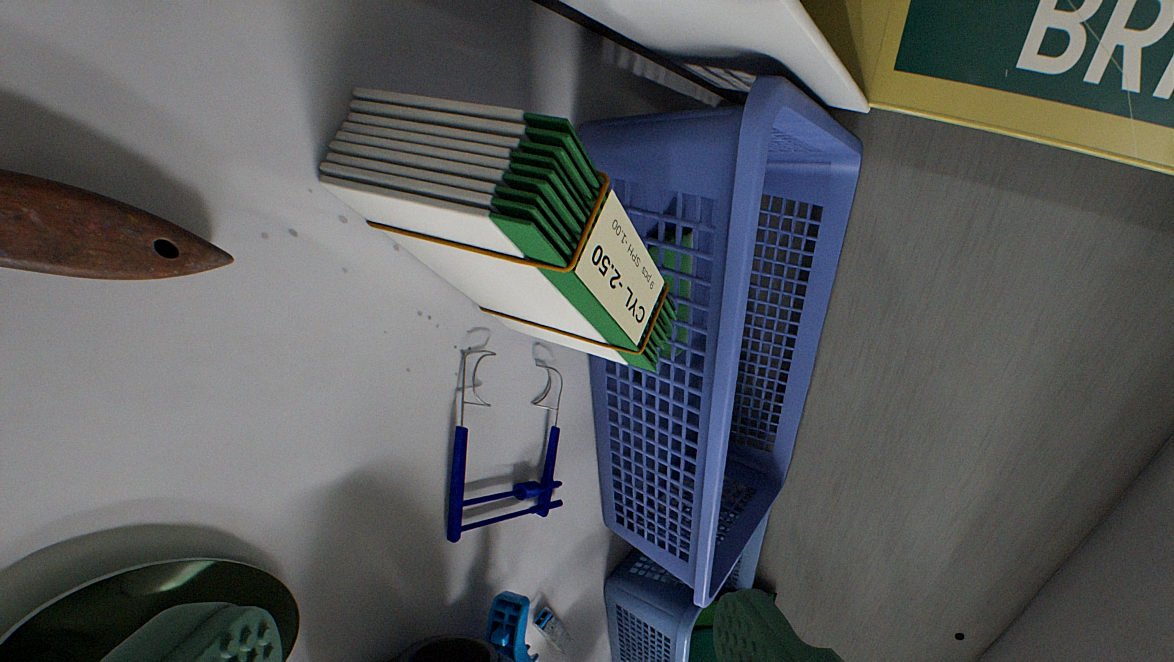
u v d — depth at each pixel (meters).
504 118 0.105
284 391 0.127
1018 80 0.169
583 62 0.179
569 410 0.262
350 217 0.126
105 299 0.089
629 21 0.131
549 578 0.305
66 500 0.093
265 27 0.095
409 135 0.110
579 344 0.182
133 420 0.099
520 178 0.101
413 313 0.155
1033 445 0.383
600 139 0.182
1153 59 0.151
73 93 0.076
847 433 0.445
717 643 0.109
